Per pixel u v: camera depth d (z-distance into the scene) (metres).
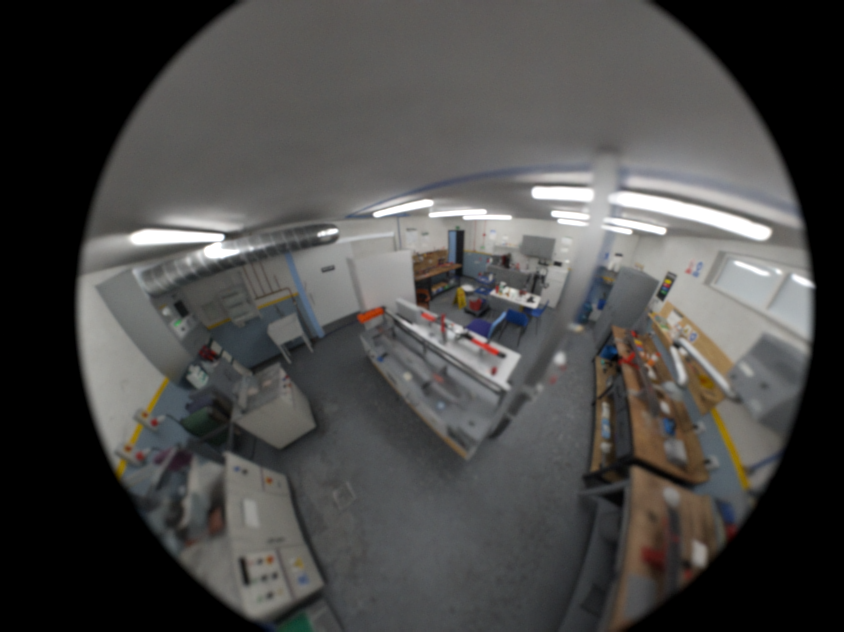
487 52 0.128
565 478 1.050
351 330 3.537
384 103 0.261
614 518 0.468
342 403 1.935
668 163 0.235
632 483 0.462
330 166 0.575
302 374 2.300
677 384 0.606
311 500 0.866
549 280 4.116
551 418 1.683
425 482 1.186
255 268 1.912
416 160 0.664
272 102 0.148
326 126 0.298
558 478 1.069
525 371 2.437
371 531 0.754
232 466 0.498
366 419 1.770
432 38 0.106
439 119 0.350
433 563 0.574
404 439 1.584
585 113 0.219
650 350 1.422
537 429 1.591
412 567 0.540
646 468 0.558
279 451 1.187
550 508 0.849
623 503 0.649
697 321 0.780
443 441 1.573
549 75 0.150
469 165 0.736
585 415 1.612
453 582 0.446
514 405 1.214
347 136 0.377
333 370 2.458
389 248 4.000
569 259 3.954
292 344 2.758
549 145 0.425
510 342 3.114
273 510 0.532
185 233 0.506
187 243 0.810
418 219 4.263
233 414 0.813
